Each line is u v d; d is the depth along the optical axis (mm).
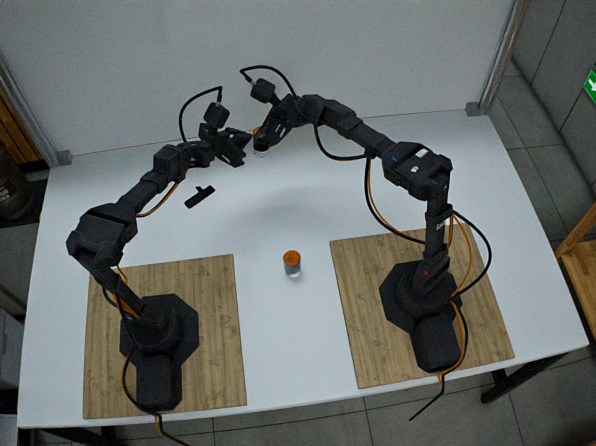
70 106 1311
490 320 1153
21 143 2223
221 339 1138
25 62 1146
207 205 1371
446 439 1707
